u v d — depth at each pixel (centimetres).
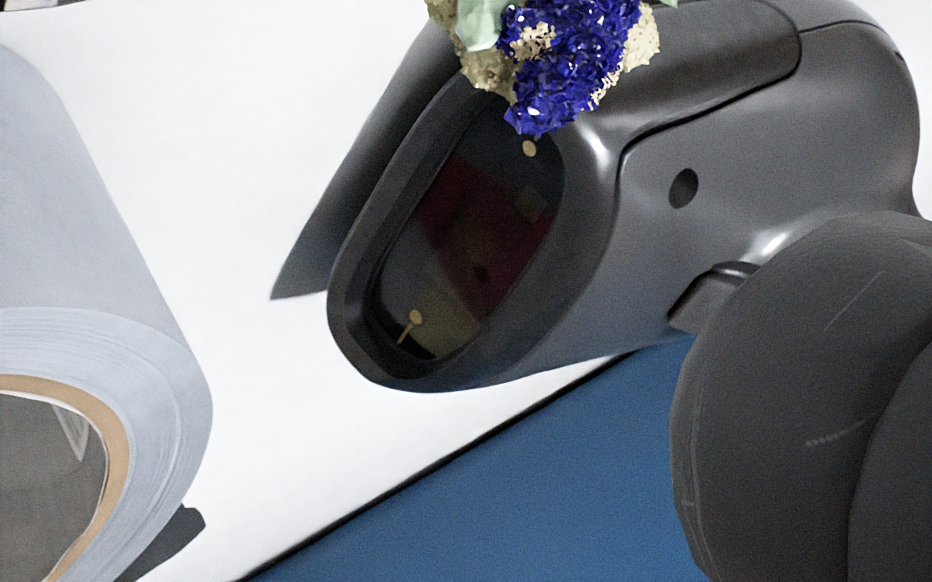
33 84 27.9
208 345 37.6
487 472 46.9
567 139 31.9
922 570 7.5
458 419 46.0
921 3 40.8
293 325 38.7
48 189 26.2
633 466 46.4
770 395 8.2
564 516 46.2
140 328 26.0
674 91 33.0
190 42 30.1
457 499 46.8
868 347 8.0
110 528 30.2
